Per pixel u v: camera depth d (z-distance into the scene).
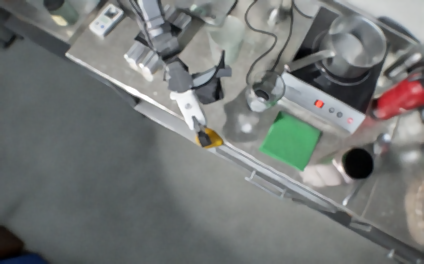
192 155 1.718
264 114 0.849
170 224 1.612
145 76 0.880
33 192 1.650
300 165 0.804
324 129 0.838
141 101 1.555
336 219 1.394
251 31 0.925
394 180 0.798
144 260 1.558
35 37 1.668
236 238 1.594
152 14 0.547
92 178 1.678
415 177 0.799
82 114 1.784
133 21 0.934
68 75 1.857
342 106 0.787
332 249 1.576
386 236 0.794
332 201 0.783
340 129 0.824
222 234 1.599
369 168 0.636
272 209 1.637
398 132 0.837
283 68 0.890
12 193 1.646
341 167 0.656
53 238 1.580
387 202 0.781
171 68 0.552
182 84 0.573
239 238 1.594
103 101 1.807
